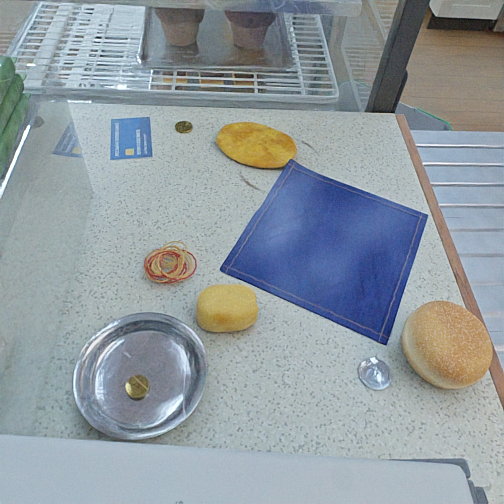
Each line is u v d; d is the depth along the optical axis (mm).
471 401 422
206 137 630
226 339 446
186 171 587
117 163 588
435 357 396
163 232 523
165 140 621
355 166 612
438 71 2522
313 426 400
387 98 674
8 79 384
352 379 428
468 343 405
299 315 467
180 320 430
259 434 393
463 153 958
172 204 550
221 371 425
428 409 415
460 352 398
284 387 419
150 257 490
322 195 571
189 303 468
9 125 388
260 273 493
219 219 540
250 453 218
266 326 457
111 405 396
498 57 2655
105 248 504
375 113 688
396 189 589
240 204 557
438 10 2675
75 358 425
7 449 184
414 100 2337
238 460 213
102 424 371
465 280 506
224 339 445
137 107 662
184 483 199
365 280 496
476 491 284
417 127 1524
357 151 631
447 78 2484
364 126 666
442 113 2281
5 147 376
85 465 191
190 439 387
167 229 526
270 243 519
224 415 401
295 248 518
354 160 619
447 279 506
